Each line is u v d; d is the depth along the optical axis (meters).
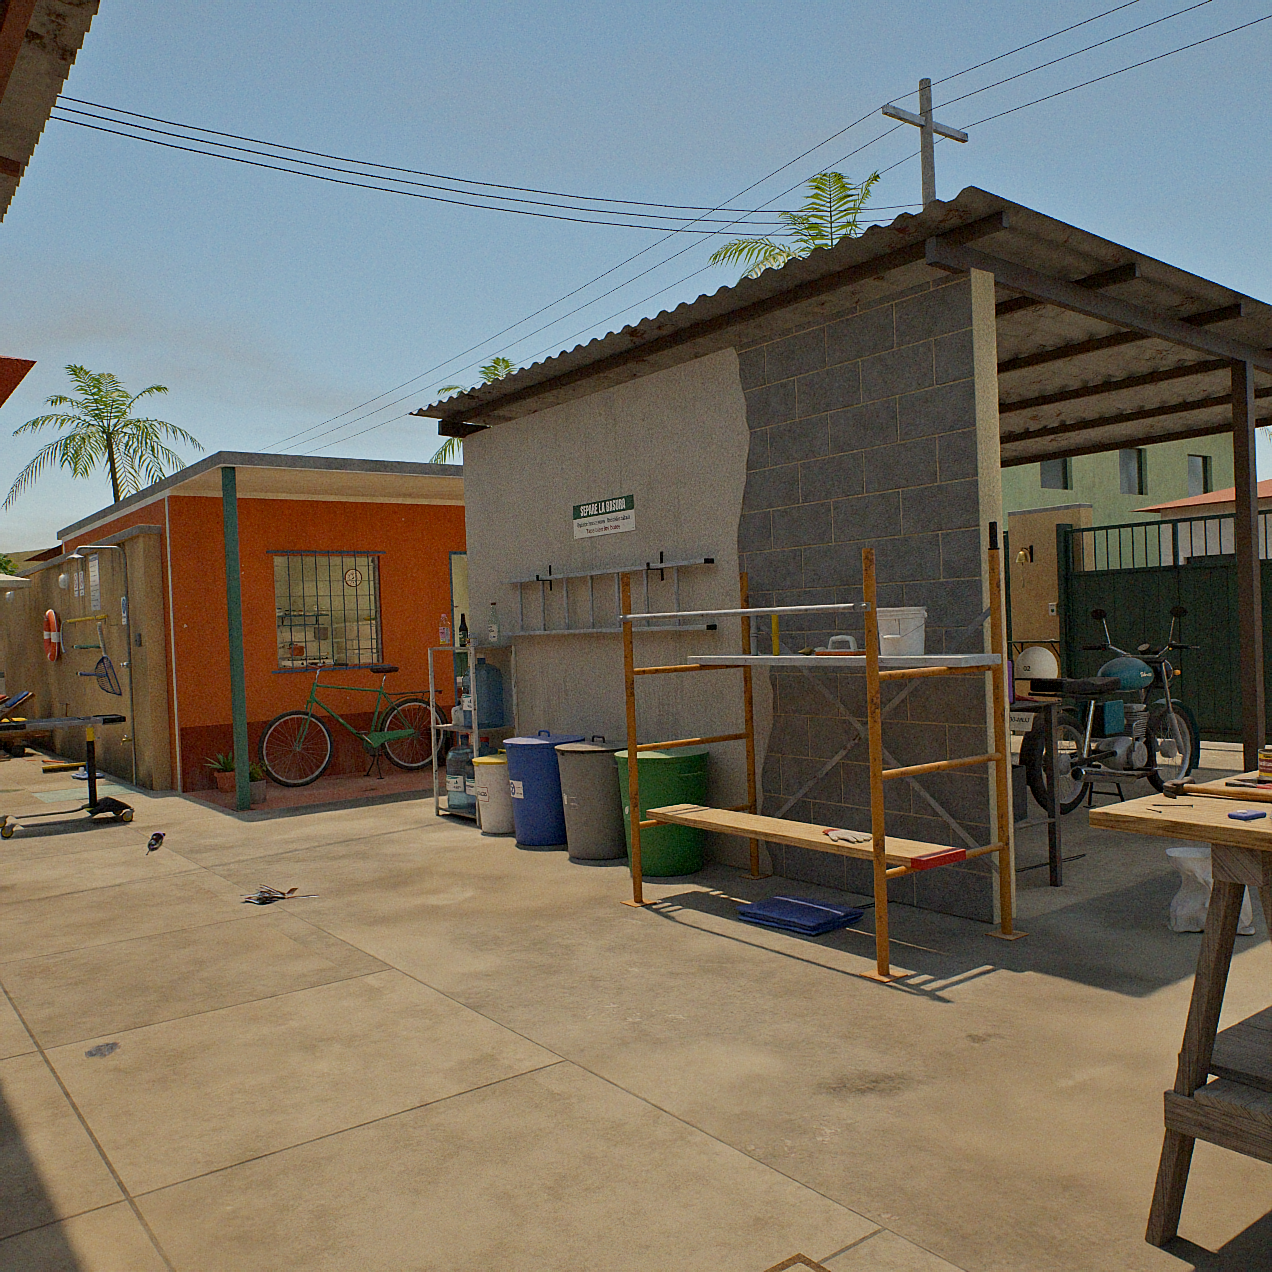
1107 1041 3.247
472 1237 2.333
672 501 6.022
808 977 3.930
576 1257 2.244
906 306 4.718
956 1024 3.427
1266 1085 2.103
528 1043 3.410
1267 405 7.644
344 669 10.228
